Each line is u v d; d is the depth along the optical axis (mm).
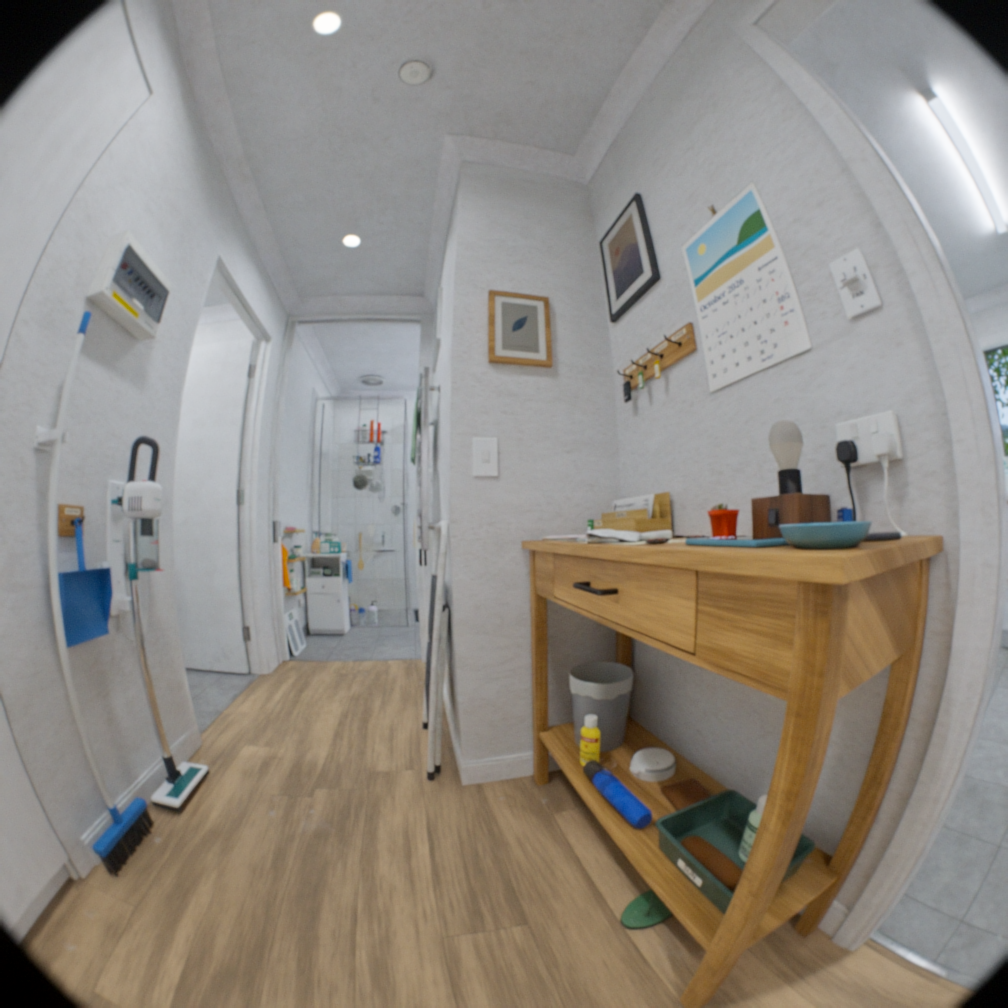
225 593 1833
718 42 422
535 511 1192
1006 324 1021
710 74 516
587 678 1099
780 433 522
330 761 1140
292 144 952
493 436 1167
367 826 825
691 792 685
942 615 325
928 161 546
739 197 610
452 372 1142
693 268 820
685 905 386
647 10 453
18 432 345
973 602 268
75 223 323
